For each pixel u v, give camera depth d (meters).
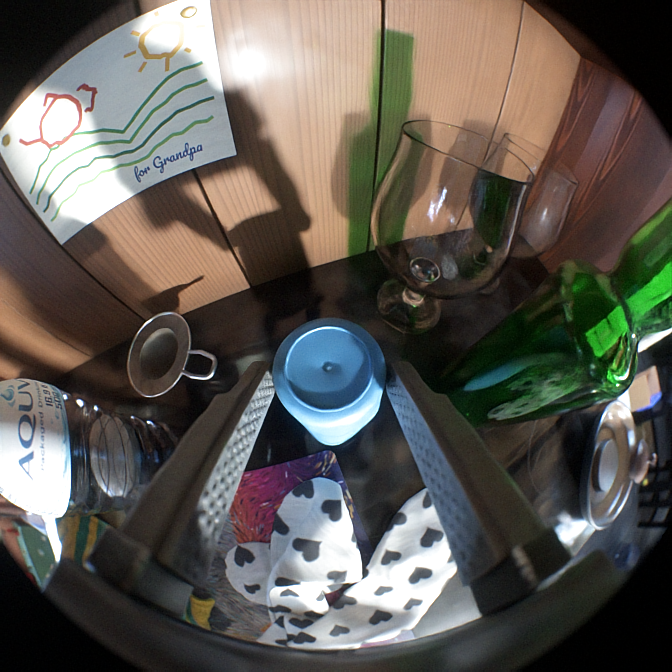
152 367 0.167
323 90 0.092
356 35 0.058
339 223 0.203
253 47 0.054
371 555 0.125
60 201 0.065
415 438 0.068
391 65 0.079
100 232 0.107
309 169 0.145
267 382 0.098
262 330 0.216
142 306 0.191
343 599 0.102
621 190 0.074
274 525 0.138
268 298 0.232
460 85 0.091
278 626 0.082
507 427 0.162
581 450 0.133
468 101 0.104
